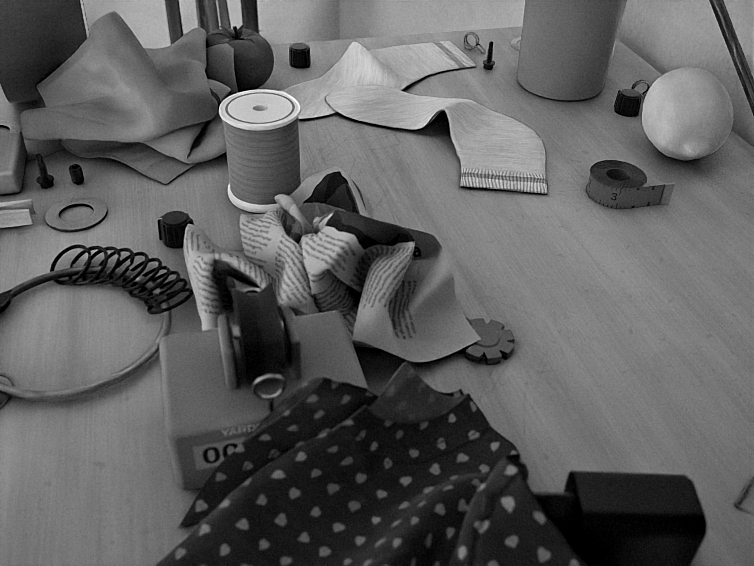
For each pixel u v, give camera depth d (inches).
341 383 12.25
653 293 17.84
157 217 19.56
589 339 16.57
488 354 15.84
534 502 11.49
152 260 17.70
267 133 18.47
